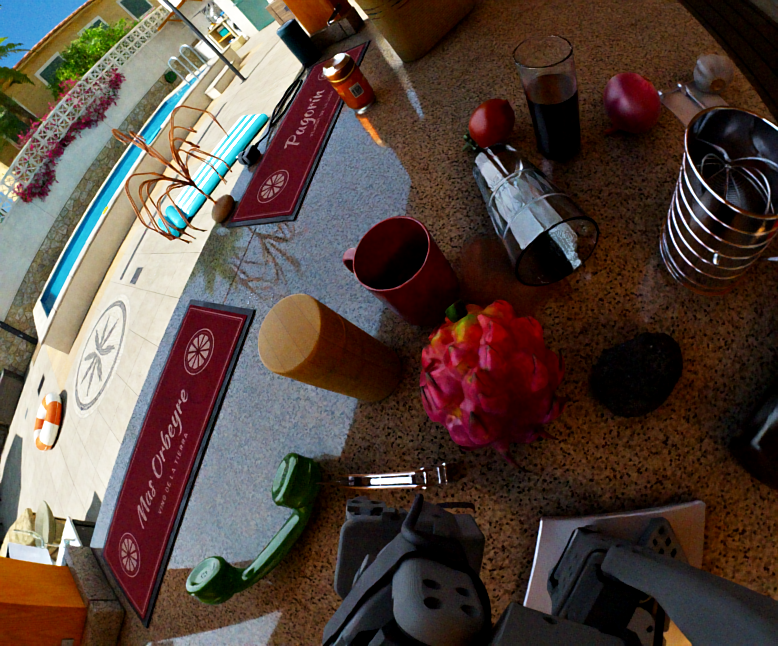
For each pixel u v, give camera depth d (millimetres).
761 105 149
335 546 250
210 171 3489
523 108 404
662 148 244
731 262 124
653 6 308
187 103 5826
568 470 181
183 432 461
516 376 183
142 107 8810
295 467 280
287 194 643
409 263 381
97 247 4523
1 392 5020
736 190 142
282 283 519
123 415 2269
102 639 232
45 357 4996
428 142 488
